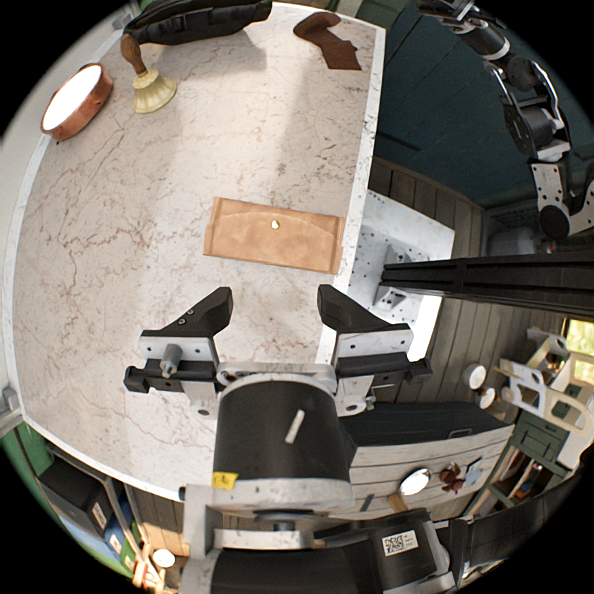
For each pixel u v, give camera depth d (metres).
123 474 0.311
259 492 0.062
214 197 0.310
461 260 0.374
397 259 0.612
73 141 0.262
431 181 1.211
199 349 0.124
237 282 0.325
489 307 1.319
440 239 0.717
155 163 0.297
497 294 0.282
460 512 1.513
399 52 0.454
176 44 0.272
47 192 0.261
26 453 0.468
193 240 0.313
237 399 0.096
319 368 0.114
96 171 0.280
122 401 0.307
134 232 0.299
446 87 0.527
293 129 0.323
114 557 0.483
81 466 0.709
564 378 0.964
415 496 0.814
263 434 0.080
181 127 0.298
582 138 0.312
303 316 0.340
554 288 0.192
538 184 0.213
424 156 1.000
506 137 0.609
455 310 1.273
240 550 0.056
